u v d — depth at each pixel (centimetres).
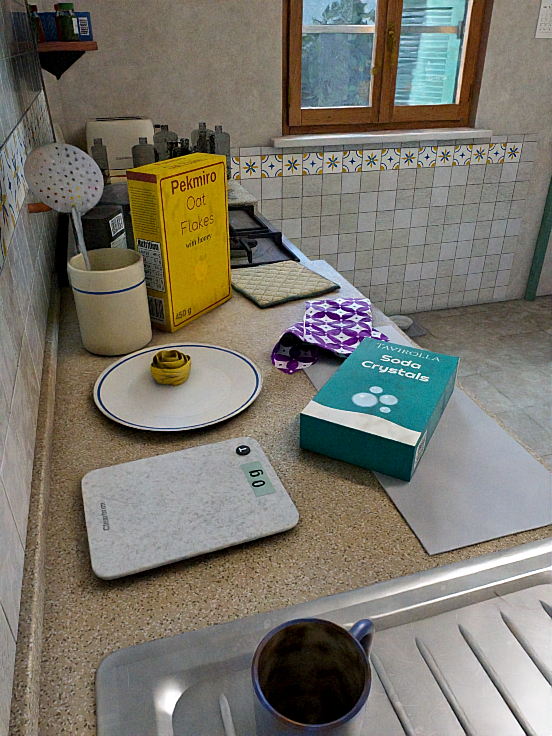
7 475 52.5
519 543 61.2
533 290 338.7
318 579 57.2
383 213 291.1
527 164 301.4
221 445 73.1
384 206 289.3
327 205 280.3
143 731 44.2
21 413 63.7
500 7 258.7
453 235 309.3
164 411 81.6
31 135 117.8
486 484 68.9
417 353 85.9
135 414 80.3
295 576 57.5
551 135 297.9
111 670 48.4
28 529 58.3
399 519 64.3
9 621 45.5
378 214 290.5
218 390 86.4
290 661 44.2
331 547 60.8
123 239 116.7
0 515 47.8
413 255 308.2
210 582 56.9
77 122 232.5
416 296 321.6
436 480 69.5
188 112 242.7
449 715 45.9
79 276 90.2
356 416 71.7
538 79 280.8
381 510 65.5
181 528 60.8
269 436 77.7
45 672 48.7
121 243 115.7
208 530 60.5
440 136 272.6
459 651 50.7
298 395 86.5
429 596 55.0
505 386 258.7
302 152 264.2
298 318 109.9
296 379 90.5
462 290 328.9
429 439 75.4
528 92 282.6
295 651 43.8
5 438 54.4
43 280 102.4
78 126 233.3
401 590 55.6
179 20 225.5
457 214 303.8
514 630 52.2
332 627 42.0
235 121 249.9
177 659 49.4
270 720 37.0
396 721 45.5
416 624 53.1
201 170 99.5
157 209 93.4
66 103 228.1
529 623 53.1
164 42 227.7
